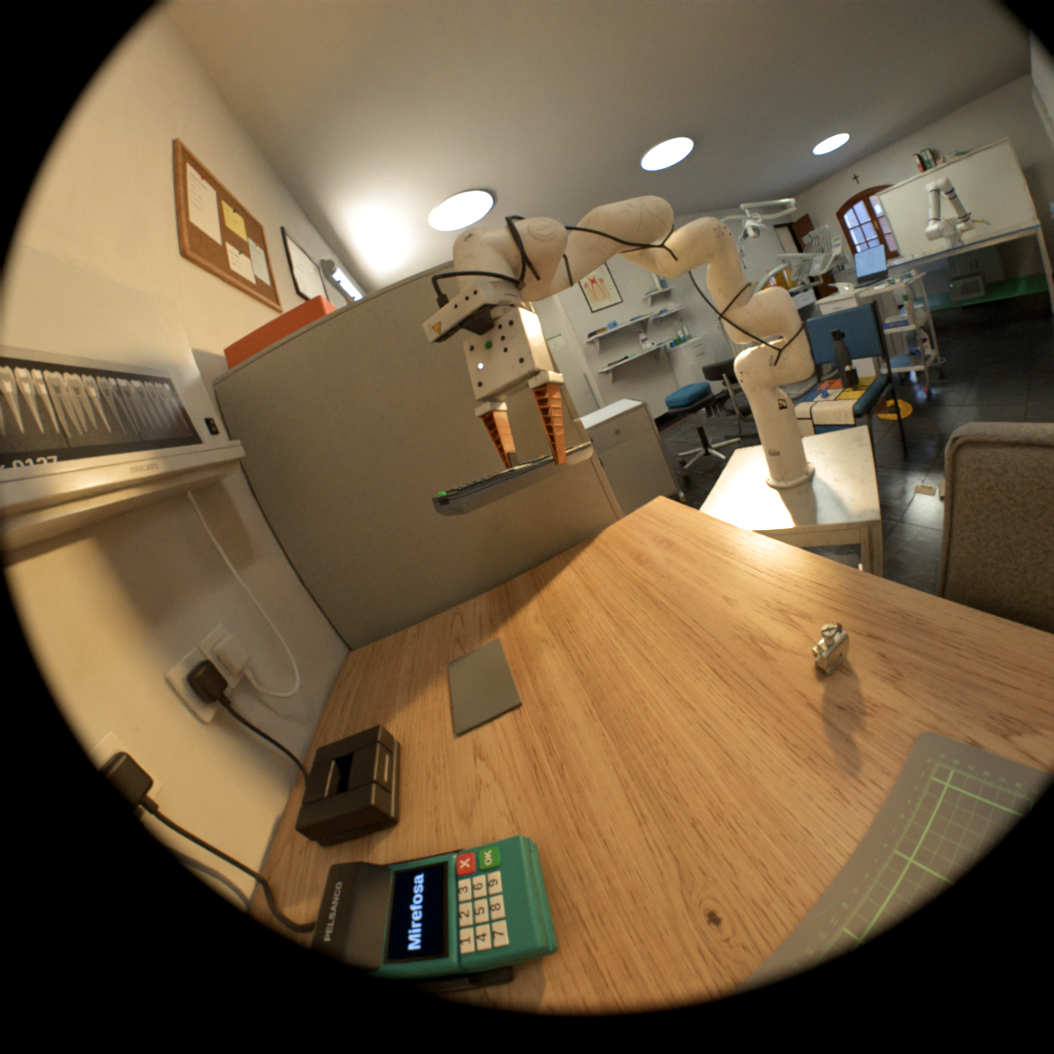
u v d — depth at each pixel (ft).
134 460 0.586
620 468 6.892
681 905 0.278
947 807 0.212
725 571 1.276
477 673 1.195
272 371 1.542
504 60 3.375
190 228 1.334
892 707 0.463
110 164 0.615
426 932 0.226
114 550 0.538
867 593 0.803
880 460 4.787
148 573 0.644
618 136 6.463
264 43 1.532
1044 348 3.936
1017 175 5.121
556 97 4.575
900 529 3.291
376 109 3.271
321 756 0.710
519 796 0.627
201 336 1.400
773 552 1.235
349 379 1.703
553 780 0.660
